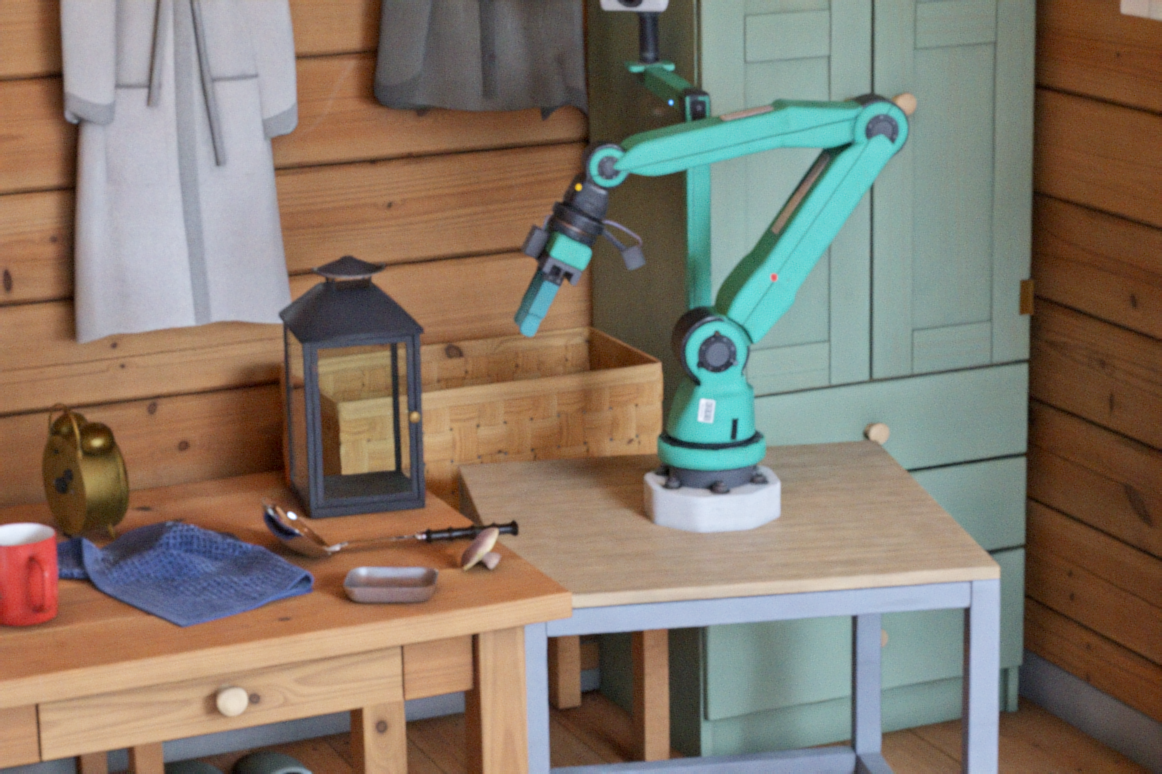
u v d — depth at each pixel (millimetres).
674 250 4260
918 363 4361
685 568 3454
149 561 3208
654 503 3625
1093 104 4290
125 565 3207
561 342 4402
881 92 4233
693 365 3582
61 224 4208
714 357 3579
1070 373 4426
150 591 3160
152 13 4089
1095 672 4459
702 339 3574
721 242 4180
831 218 3564
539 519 3661
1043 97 4406
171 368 4324
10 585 3044
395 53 4264
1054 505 4512
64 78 4082
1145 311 4220
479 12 4287
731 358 3583
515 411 4104
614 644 4645
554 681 4646
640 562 3480
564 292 4560
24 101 4147
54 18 4138
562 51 4375
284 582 3138
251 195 4201
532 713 3392
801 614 3416
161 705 3034
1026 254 4397
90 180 4121
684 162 3527
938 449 4409
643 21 4029
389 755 3594
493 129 4450
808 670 4401
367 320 3393
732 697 4357
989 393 4424
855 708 4062
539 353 4395
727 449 3593
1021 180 4364
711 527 3593
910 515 3646
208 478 4386
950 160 4312
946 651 4497
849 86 4209
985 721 3484
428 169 4421
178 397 4346
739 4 4109
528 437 4121
